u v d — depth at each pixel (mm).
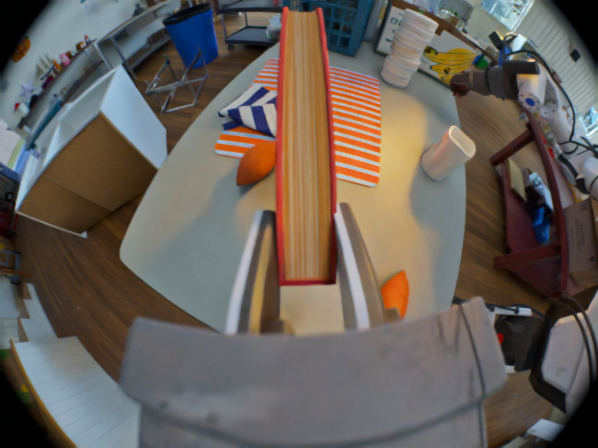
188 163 386
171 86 1032
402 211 381
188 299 310
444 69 499
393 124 450
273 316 65
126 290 932
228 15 2104
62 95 804
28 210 368
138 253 324
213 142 403
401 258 354
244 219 358
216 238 345
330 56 533
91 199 777
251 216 361
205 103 1371
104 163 667
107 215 1058
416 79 542
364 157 408
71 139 408
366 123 439
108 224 1041
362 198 383
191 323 929
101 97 611
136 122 751
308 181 85
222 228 351
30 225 890
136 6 793
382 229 368
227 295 319
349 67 518
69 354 509
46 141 503
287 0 373
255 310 50
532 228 1080
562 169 179
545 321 140
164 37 1571
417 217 379
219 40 1764
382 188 392
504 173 1213
